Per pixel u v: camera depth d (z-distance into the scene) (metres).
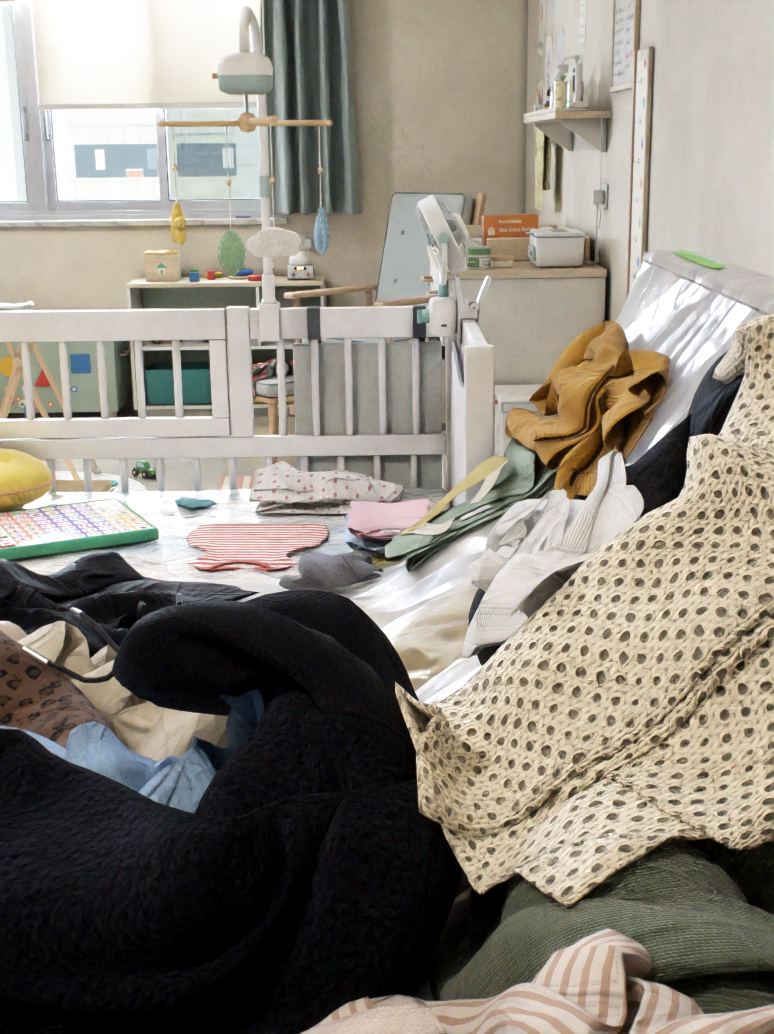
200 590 2.064
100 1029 0.790
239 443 2.839
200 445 2.839
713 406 1.064
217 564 2.311
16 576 1.957
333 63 6.582
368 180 6.736
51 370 6.549
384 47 6.581
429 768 0.846
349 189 6.579
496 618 0.987
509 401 4.009
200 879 0.766
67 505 2.638
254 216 6.844
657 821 0.769
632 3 3.769
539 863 0.773
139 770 0.952
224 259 2.541
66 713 1.076
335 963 0.784
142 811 0.832
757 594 0.828
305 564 2.068
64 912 0.777
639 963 0.665
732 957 0.664
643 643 0.854
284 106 6.454
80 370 6.546
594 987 0.650
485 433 2.147
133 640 0.912
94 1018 0.780
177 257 6.597
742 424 0.951
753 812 0.753
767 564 0.845
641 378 1.661
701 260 1.873
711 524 0.880
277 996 0.782
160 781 0.930
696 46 3.052
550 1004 0.651
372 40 6.573
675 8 3.265
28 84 6.680
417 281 6.288
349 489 2.659
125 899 0.772
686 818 0.761
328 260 6.832
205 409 6.712
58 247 6.808
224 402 2.817
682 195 3.210
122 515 2.561
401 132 6.680
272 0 6.488
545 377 4.314
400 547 1.869
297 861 0.797
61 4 6.540
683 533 0.880
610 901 0.719
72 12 6.549
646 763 0.820
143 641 0.908
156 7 6.546
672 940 0.679
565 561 0.984
